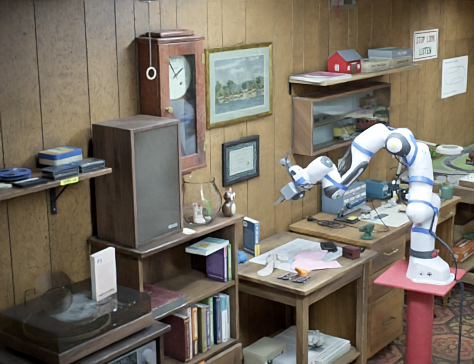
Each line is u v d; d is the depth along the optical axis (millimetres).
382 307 4489
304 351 3765
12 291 3104
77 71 3225
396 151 3671
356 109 4783
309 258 4017
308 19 4480
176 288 3660
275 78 4300
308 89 4566
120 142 3179
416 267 3785
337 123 4840
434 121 5952
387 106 5104
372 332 4429
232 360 3784
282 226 4527
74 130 3250
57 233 3245
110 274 3058
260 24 4139
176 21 3646
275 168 4403
